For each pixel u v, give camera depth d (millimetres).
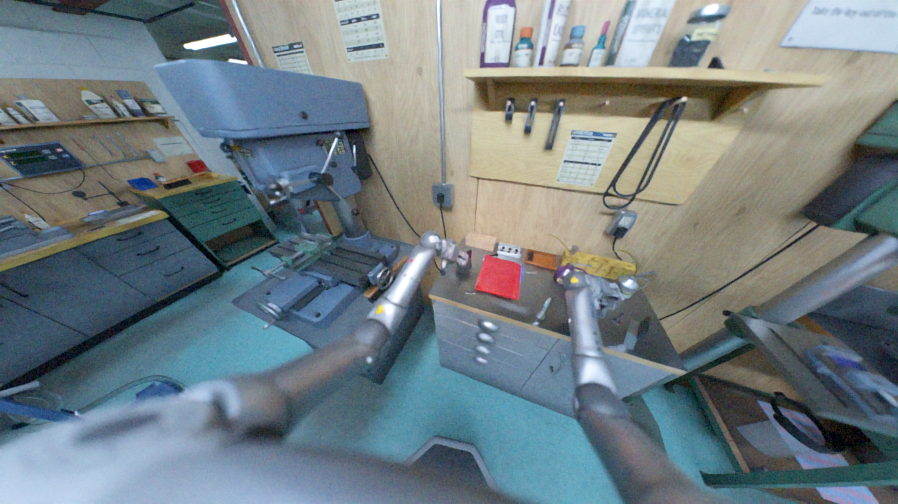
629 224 742
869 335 632
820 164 506
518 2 533
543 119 663
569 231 893
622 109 579
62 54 1214
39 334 1114
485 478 767
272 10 749
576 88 587
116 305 1380
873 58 381
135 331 1460
